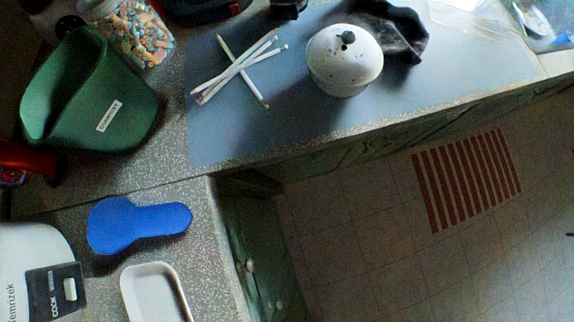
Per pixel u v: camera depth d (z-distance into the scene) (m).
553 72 0.395
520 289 0.955
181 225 0.270
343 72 0.268
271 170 0.601
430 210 1.146
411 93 0.353
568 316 0.846
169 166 0.306
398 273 1.034
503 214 1.128
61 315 0.157
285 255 0.861
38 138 0.161
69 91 0.237
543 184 1.188
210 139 0.320
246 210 0.555
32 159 0.237
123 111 0.251
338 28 0.281
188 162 0.309
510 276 0.991
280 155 0.319
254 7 0.415
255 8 0.414
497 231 1.094
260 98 0.327
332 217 1.136
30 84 0.178
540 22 0.725
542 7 0.728
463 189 1.185
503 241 1.071
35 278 0.147
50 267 0.173
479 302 0.950
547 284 0.947
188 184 0.298
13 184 0.240
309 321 0.809
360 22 0.398
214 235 0.276
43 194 0.271
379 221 1.130
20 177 0.253
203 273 0.257
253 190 0.665
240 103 0.340
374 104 0.344
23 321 0.117
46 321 0.136
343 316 0.954
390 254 1.070
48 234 0.212
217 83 0.335
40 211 0.260
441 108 0.347
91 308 0.216
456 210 1.144
